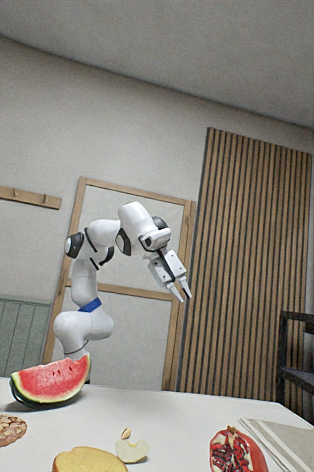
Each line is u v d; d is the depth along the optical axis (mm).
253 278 2274
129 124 2254
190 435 689
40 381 717
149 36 1932
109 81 2272
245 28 1794
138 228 821
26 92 2122
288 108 2403
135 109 2283
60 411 710
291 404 2172
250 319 2217
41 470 499
